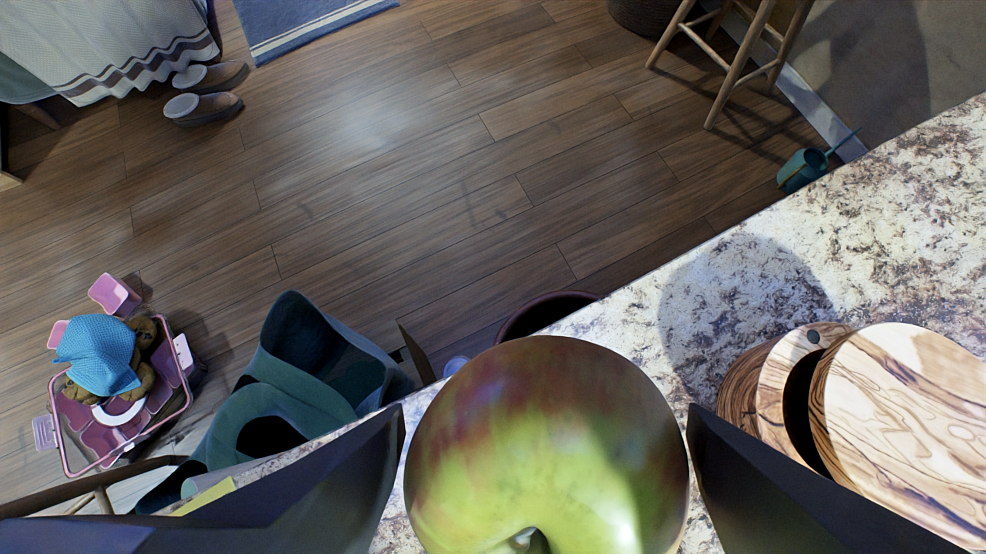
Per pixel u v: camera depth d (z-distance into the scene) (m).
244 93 1.580
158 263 1.338
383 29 1.665
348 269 1.307
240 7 1.751
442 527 0.097
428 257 1.311
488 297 1.261
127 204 1.425
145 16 1.298
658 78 1.531
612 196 1.363
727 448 0.089
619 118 1.470
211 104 1.499
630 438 0.095
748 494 0.081
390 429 0.111
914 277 0.297
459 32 1.641
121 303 1.221
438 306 1.257
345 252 1.327
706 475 0.099
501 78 1.548
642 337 0.291
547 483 0.090
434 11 1.691
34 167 1.504
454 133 1.468
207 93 1.572
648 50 1.582
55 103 1.619
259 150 1.479
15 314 1.290
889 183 0.327
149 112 1.575
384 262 1.311
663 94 1.503
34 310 1.293
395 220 1.359
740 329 0.290
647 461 0.093
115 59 1.353
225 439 0.481
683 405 0.274
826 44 1.281
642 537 0.089
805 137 1.425
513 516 0.092
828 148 1.406
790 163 1.291
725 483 0.090
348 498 0.091
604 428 0.095
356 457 0.094
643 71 1.544
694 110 1.475
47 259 1.359
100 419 1.078
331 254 1.326
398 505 0.259
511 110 1.494
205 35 1.464
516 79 1.544
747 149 1.412
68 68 1.351
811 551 0.064
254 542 0.064
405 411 0.280
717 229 1.311
